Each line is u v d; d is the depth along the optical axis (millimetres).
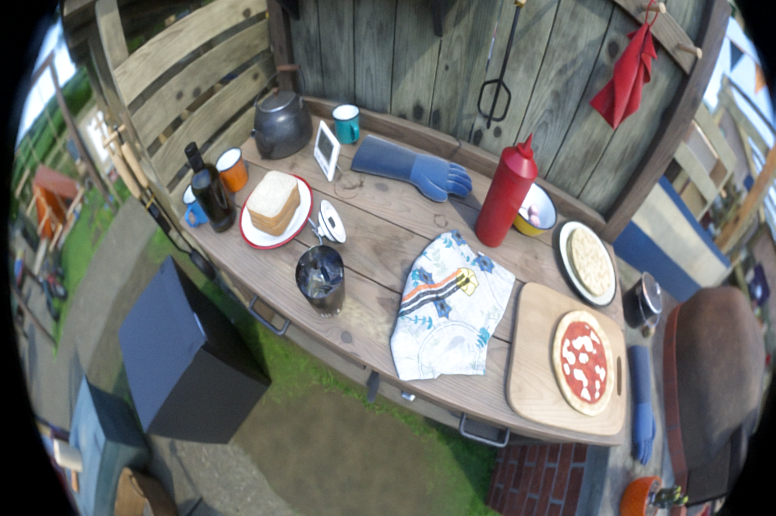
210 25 410
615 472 308
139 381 447
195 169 379
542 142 550
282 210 474
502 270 504
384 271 487
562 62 398
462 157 661
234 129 659
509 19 397
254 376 919
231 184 543
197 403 610
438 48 514
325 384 1131
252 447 896
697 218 451
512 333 435
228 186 545
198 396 609
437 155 692
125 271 1211
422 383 382
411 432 1045
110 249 1272
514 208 443
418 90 612
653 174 380
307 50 634
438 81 572
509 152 403
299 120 617
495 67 487
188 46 375
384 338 418
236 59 555
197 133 519
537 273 510
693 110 211
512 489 708
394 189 604
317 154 625
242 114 705
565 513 382
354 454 967
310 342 988
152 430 402
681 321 426
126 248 1322
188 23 341
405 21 494
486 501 830
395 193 597
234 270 453
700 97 178
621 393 338
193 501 621
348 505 829
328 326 420
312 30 581
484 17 418
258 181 591
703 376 232
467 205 601
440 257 495
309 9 535
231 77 992
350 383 1149
